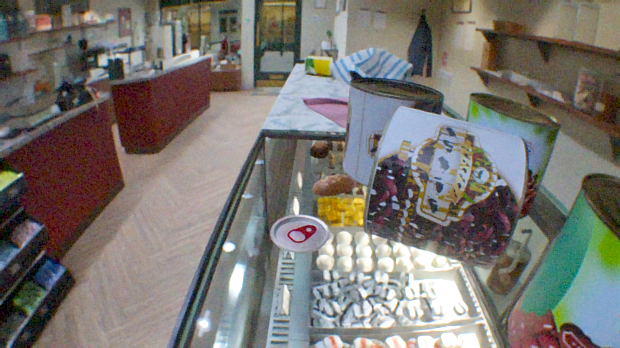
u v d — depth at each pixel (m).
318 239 0.293
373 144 0.363
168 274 1.676
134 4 4.750
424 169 0.217
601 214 0.107
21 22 1.849
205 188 2.619
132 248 1.833
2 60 1.763
